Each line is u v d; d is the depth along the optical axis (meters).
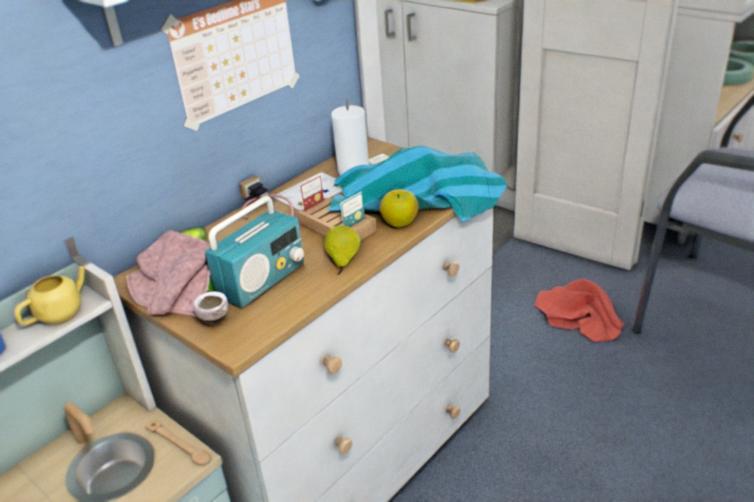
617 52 2.219
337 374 1.400
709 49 2.287
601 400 2.084
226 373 1.211
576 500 1.810
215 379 1.255
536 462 1.917
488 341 1.886
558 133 2.486
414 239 1.444
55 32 1.181
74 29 1.203
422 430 1.760
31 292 1.226
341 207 1.401
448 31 2.630
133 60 1.303
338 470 1.519
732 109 2.520
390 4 2.752
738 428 1.964
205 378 1.284
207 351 1.197
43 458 1.368
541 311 2.437
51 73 1.197
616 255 2.581
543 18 2.303
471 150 2.821
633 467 1.881
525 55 2.402
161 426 1.414
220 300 1.258
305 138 1.705
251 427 1.252
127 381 1.455
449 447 1.979
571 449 1.944
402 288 1.480
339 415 1.453
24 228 1.248
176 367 1.356
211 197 1.544
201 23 1.384
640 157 2.344
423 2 2.645
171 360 1.357
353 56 1.740
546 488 1.846
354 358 1.428
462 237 1.603
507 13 2.515
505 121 2.748
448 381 1.782
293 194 1.624
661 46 2.134
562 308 2.430
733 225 1.974
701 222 2.022
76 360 1.387
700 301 2.422
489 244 1.713
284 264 1.334
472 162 1.596
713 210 2.009
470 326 1.777
